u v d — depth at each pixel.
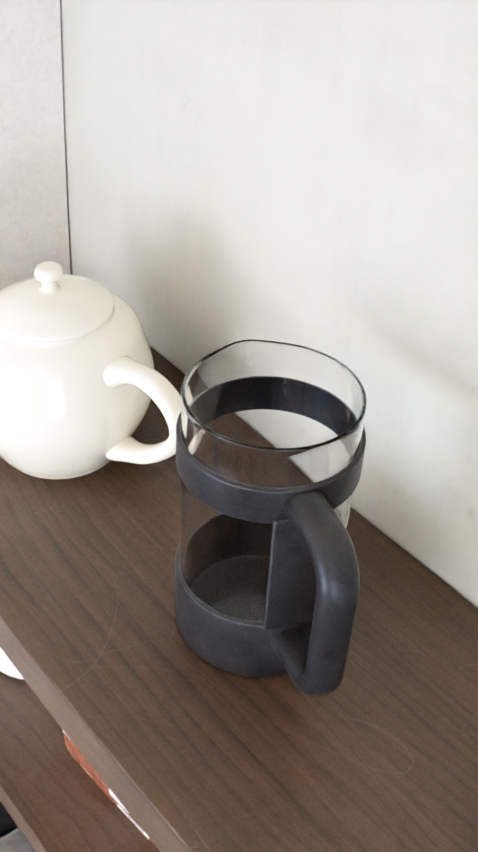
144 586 0.616
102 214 0.819
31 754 0.889
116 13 0.690
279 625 0.532
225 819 0.488
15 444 0.642
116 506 0.673
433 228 0.529
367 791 0.506
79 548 0.639
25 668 0.589
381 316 0.590
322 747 0.527
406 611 0.611
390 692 0.560
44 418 0.627
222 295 0.720
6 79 0.753
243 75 0.605
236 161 0.646
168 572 0.627
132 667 0.565
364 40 0.513
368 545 0.656
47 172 0.828
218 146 0.655
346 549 0.446
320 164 0.581
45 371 0.617
